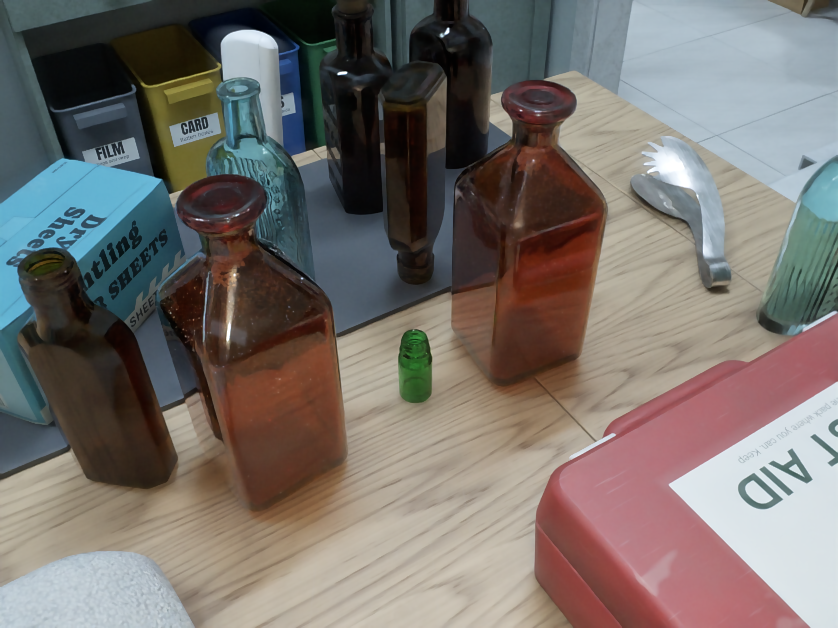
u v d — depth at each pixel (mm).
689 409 399
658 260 622
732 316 573
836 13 3486
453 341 558
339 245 634
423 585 422
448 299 591
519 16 2296
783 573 331
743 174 712
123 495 465
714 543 342
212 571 429
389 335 563
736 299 587
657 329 564
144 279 558
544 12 2325
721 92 2922
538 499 461
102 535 445
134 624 353
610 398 517
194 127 2049
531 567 429
